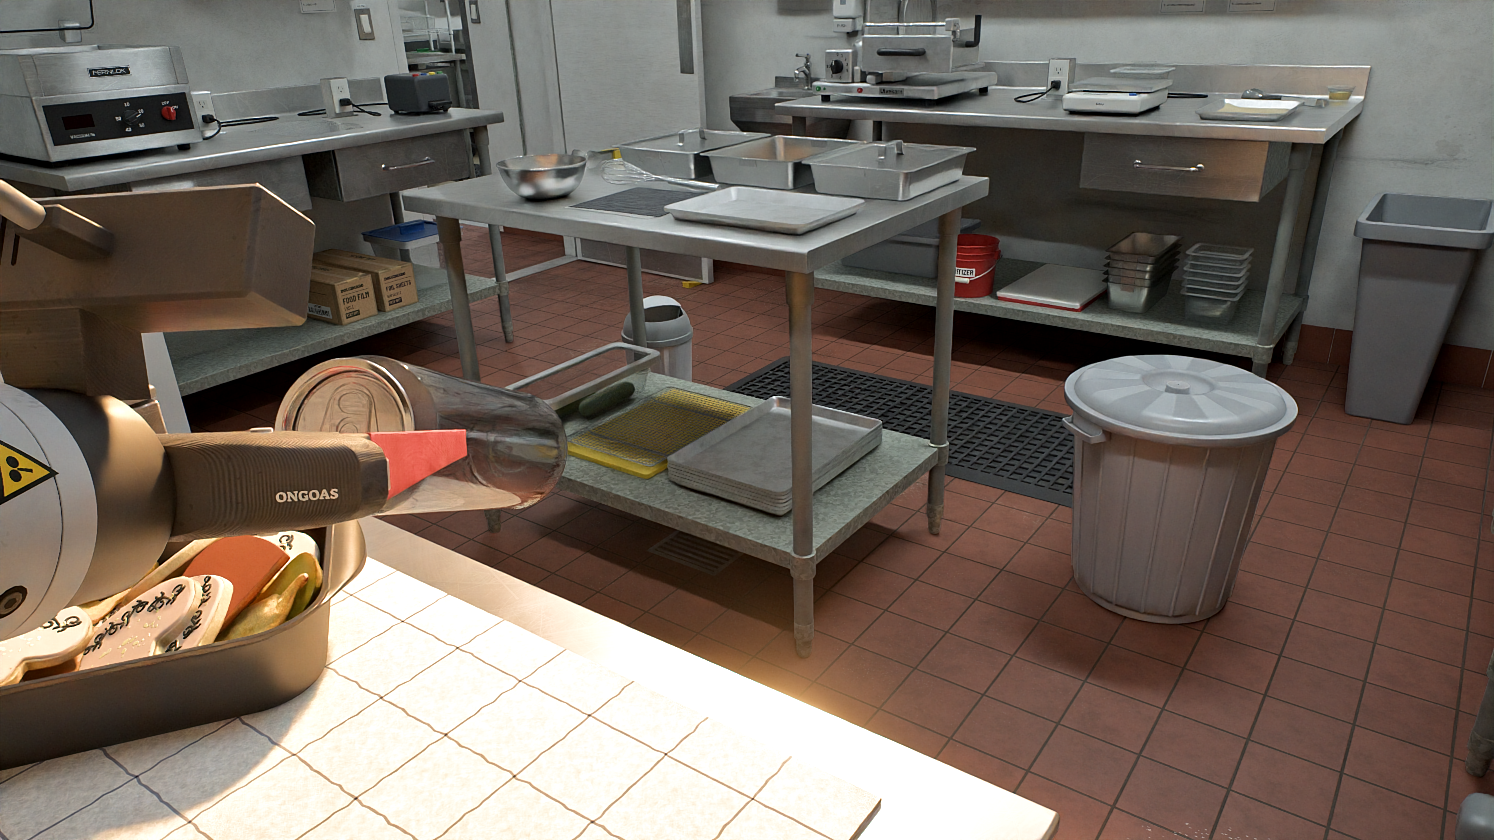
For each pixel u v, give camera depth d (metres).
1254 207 3.577
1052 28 3.765
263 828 0.539
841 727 0.603
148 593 0.647
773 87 4.551
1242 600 2.291
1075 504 2.300
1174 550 2.120
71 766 0.590
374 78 4.092
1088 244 3.964
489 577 0.768
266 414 3.484
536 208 2.107
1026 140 3.965
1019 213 4.084
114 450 0.251
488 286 3.965
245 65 3.699
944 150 2.247
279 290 0.259
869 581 2.408
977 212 4.187
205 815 0.549
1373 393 3.125
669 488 2.338
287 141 3.162
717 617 2.291
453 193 2.288
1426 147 3.231
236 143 3.151
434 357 3.969
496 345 4.079
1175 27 3.526
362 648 0.685
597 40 4.692
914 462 2.423
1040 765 1.837
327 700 0.635
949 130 4.135
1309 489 2.760
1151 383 2.202
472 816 0.543
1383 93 3.248
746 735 0.594
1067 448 3.016
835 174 2.111
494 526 2.668
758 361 3.814
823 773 0.564
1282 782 1.783
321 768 0.580
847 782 0.557
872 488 2.307
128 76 2.857
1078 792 1.774
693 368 3.767
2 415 0.225
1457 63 3.115
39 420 0.232
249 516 0.269
